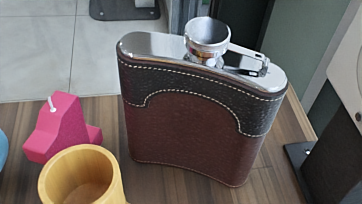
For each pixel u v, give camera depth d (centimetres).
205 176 25.6
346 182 20.7
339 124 21.0
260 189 25.5
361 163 19.2
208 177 25.6
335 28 35.8
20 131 26.3
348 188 20.5
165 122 21.5
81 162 14.4
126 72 18.2
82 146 13.7
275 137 29.0
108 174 14.9
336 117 21.2
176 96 19.5
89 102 29.0
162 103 20.1
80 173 14.9
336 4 35.3
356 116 18.2
